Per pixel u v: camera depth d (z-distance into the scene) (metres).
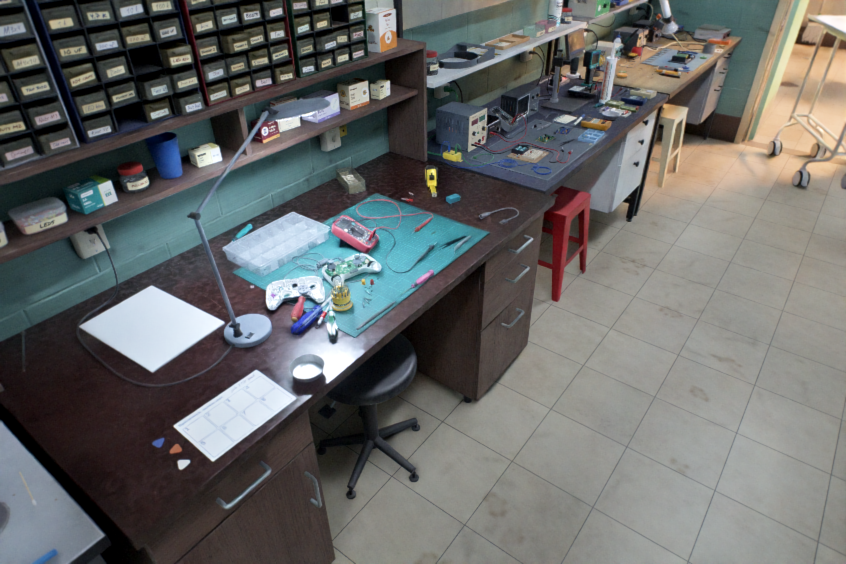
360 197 2.010
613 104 2.756
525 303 2.198
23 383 1.269
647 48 3.768
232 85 1.521
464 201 1.976
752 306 2.683
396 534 1.759
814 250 3.083
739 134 4.297
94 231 1.405
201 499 1.097
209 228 1.777
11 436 1.147
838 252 3.064
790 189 3.695
